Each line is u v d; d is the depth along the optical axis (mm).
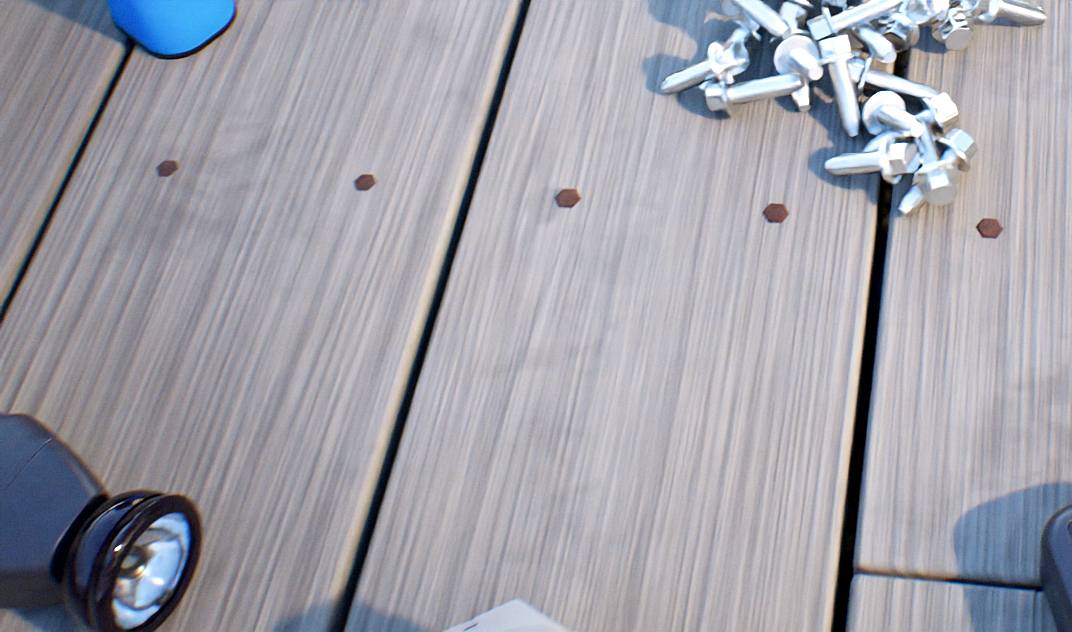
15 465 668
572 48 852
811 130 813
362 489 703
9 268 782
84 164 817
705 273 764
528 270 769
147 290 770
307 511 697
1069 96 819
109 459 716
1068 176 789
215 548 688
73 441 722
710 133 814
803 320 746
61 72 856
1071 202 780
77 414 730
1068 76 827
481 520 692
